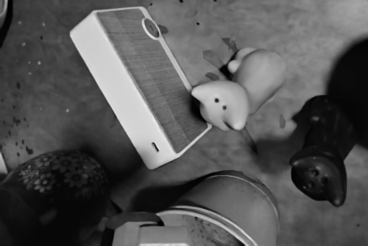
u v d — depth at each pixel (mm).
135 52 292
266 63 277
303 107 310
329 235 335
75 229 342
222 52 324
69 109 414
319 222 335
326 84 297
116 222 85
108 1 354
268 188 346
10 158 483
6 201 379
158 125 278
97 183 374
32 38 406
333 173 210
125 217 86
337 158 217
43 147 450
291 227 348
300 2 286
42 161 355
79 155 386
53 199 329
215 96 226
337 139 249
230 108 222
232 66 285
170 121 291
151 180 398
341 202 203
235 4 307
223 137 349
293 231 349
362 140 299
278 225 333
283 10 293
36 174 339
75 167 363
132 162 401
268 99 292
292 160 211
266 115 326
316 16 285
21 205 399
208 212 260
